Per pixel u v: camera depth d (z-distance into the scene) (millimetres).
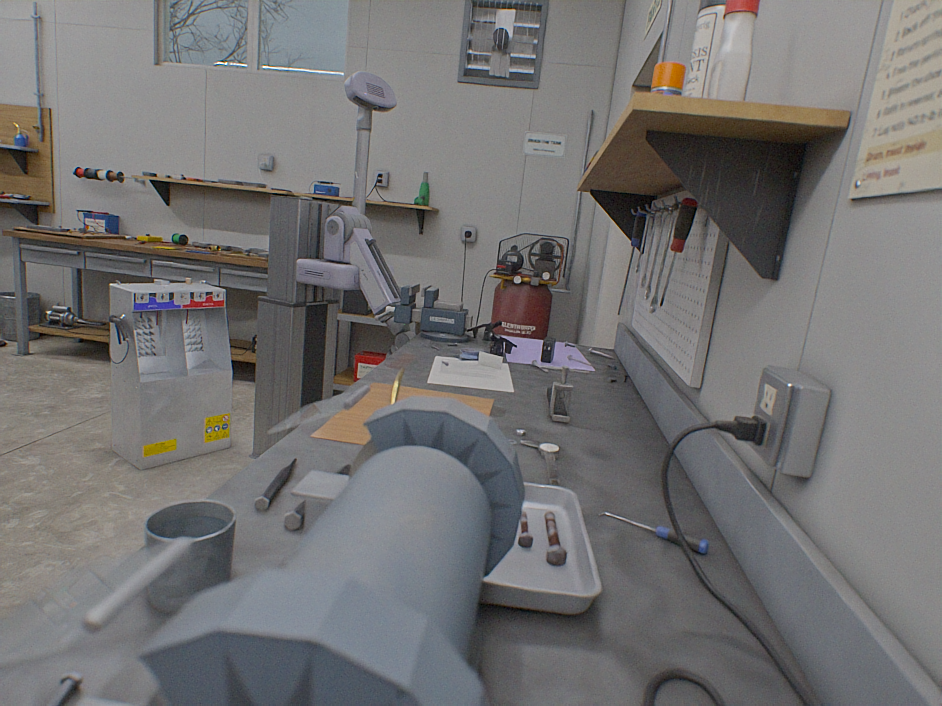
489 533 483
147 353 2962
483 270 4386
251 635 229
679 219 1125
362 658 227
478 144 4221
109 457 2836
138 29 4375
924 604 446
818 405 623
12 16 4472
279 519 722
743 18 708
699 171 797
